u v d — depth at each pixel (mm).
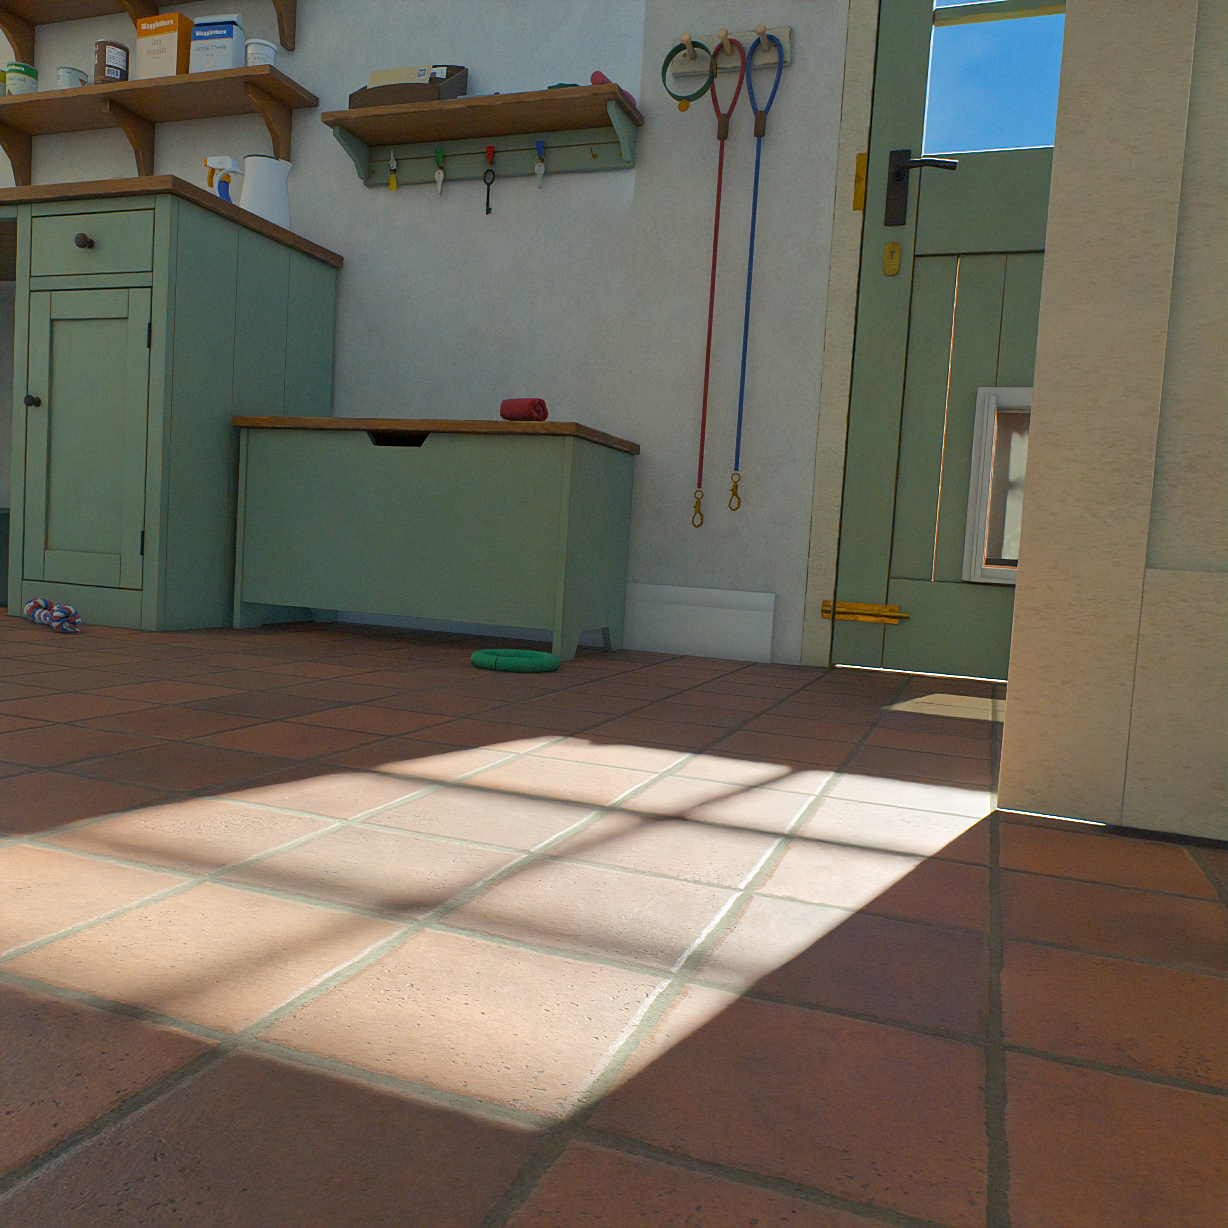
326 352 2546
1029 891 749
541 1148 394
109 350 2121
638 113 2259
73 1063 434
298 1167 373
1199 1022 544
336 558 2171
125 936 568
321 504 2178
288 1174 369
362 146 2487
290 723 1212
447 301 2481
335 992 516
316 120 2588
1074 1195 385
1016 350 2057
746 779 1063
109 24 2801
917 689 1925
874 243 2133
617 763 1102
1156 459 921
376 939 586
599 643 2361
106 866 680
